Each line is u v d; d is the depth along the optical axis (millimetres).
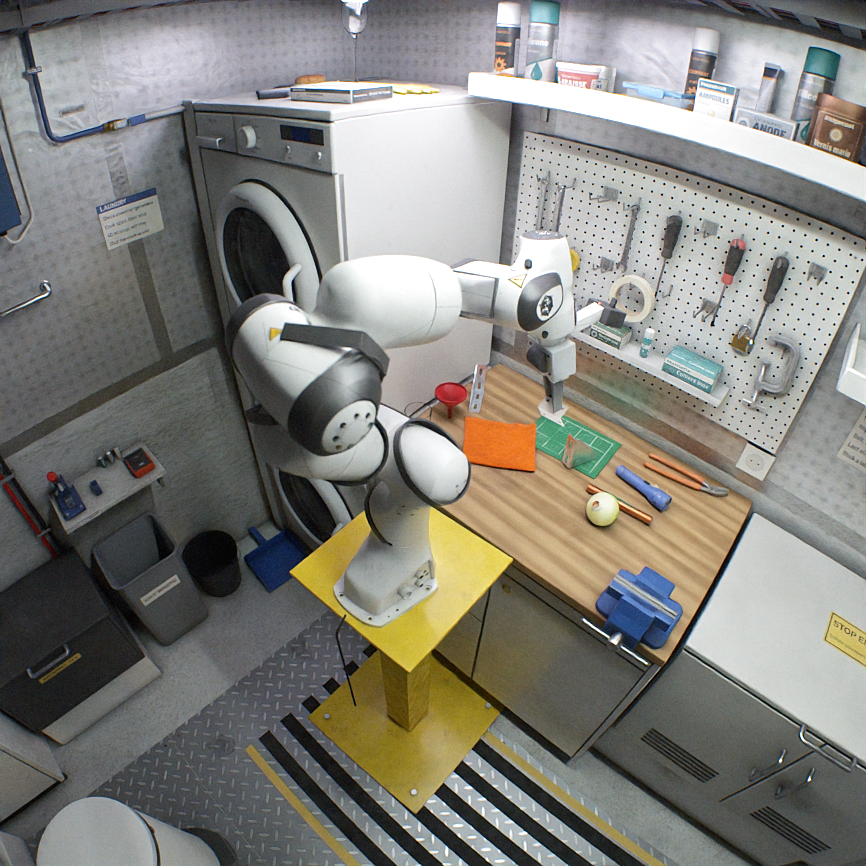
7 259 1075
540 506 1276
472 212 1288
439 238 1247
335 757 1607
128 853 872
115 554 1749
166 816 1399
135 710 1664
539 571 1137
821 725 836
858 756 776
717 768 1114
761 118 699
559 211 1198
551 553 1173
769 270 974
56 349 1294
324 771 1568
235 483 2099
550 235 784
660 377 1203
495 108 1149
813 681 910
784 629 1009
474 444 1421
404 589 995
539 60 926
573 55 1034
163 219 1361
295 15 1289
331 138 886
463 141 1133
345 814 1464
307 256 1101
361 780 1552
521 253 787
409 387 1458
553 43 903
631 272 1221
